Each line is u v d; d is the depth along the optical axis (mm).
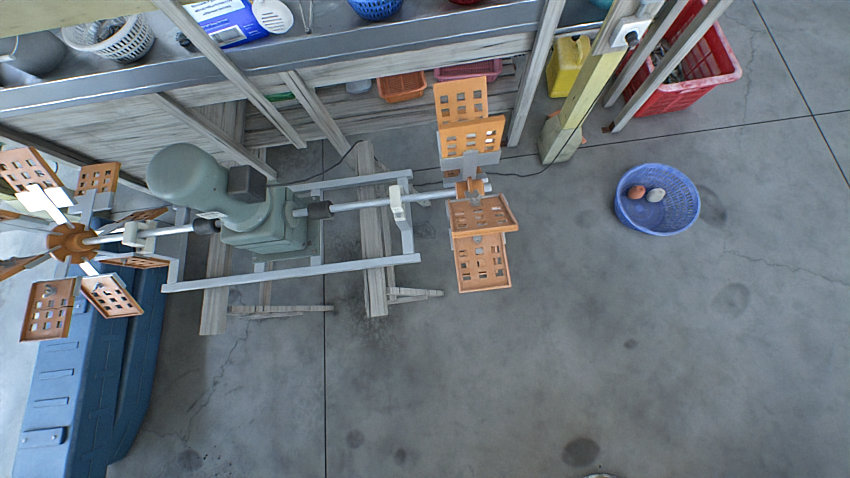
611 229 1699
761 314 1521
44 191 990
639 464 1407
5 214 859
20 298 1925
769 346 1482
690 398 1456
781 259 1579
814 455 1357
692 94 1676
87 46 1075
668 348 1520
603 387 1501
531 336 1592
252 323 1746
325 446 1552
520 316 1623
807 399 1413
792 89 1816
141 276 1703
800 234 1602
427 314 1670
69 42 1089
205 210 790
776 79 1842
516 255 1709
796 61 1861
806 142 1726
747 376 1458
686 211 1575
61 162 1510
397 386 1589
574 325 1587
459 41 1114
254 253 1141
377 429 1545
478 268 892
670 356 1510
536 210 1767
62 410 1364
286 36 1162
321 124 1484
